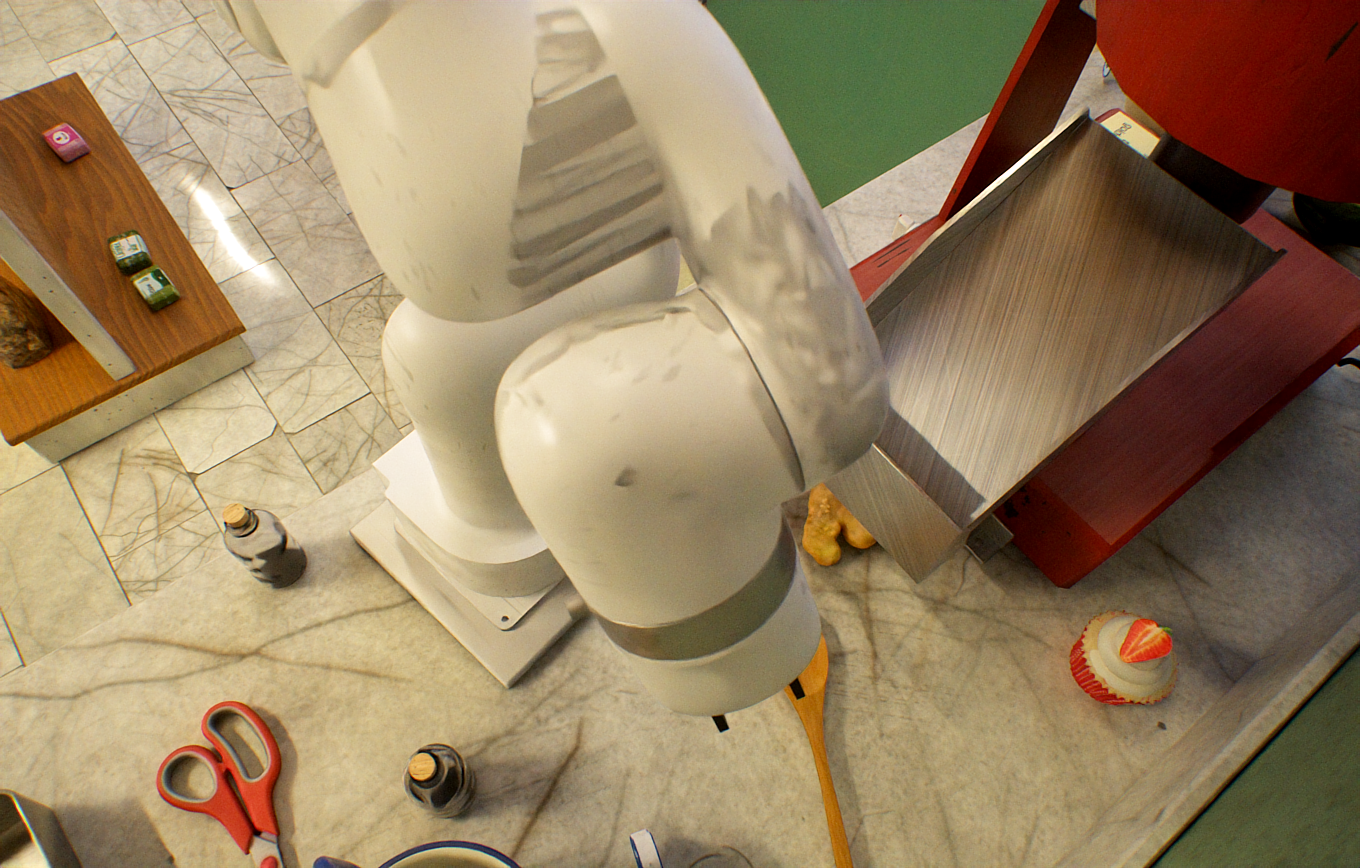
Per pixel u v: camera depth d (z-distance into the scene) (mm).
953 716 651
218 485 1618
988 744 642
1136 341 577
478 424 480
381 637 664
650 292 481
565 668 658
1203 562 718
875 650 673
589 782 620
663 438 245
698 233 264
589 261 266
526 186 241
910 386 636
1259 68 441
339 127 247
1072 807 623
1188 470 649
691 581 272
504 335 452
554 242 253
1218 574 713
